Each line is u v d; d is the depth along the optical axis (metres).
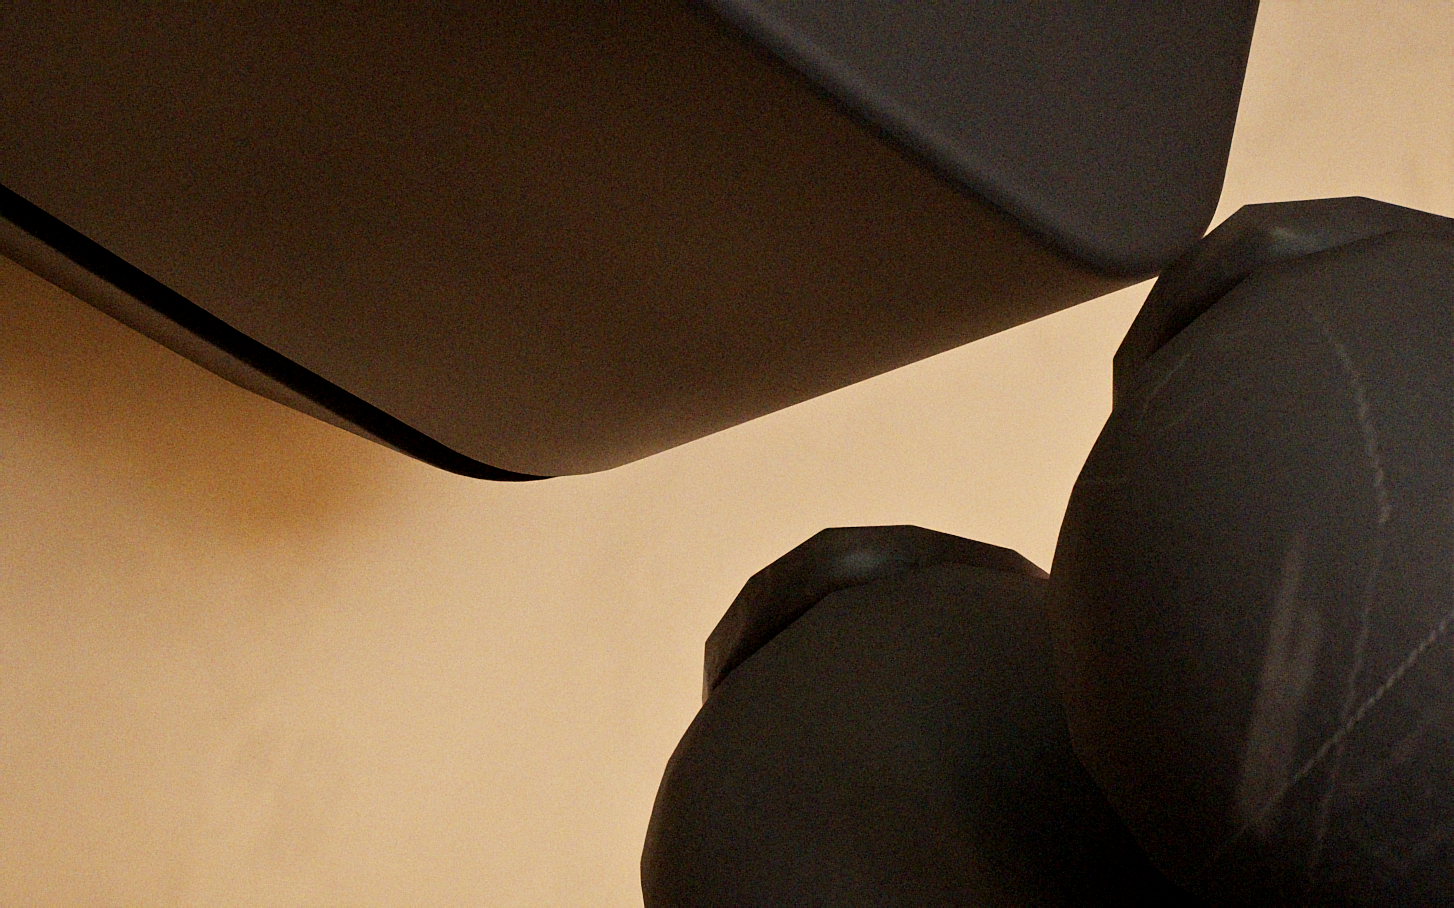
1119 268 0.114
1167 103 0.118
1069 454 0.194
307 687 0.171
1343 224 0.069
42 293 0.163
